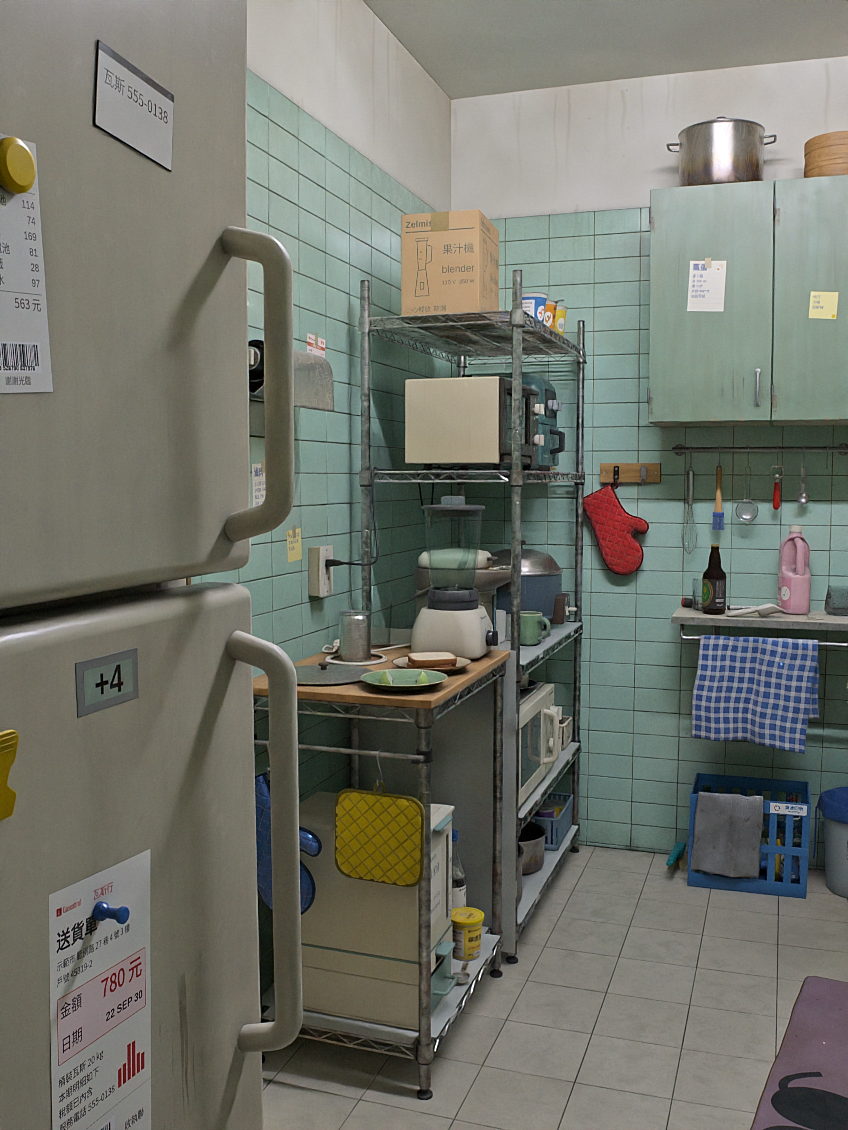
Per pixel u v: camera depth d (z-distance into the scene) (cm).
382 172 292.3
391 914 211.4
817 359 290.9
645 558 341.5
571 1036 231.8
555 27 292.1
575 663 344.0
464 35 298.0
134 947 67.9
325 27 253.5
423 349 317.3
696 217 298.6
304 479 250.4
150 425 68.3
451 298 263.6
